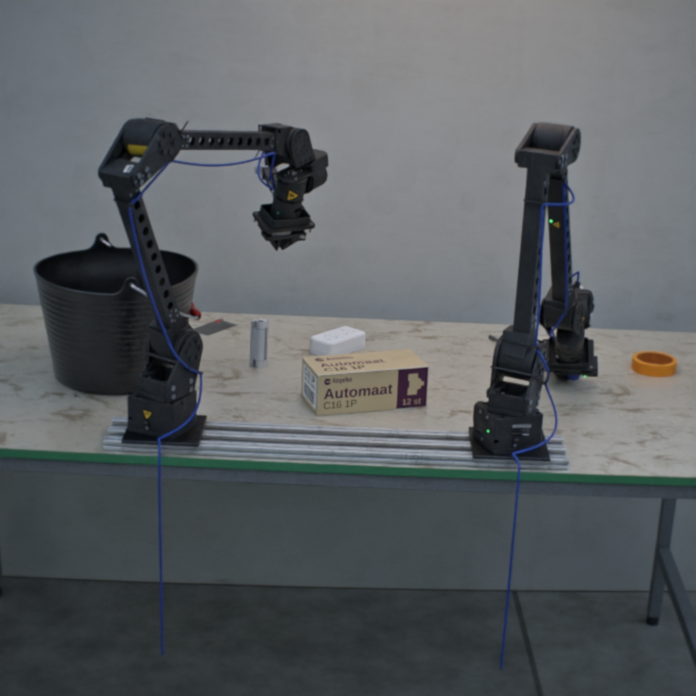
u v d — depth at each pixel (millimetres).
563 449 2717
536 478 2670
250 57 3357
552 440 2763
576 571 3807
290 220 2899
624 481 2669
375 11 3330
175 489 3703
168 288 2624
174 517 3728
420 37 3352
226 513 3727
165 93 3379
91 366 2901
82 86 3368
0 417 2805
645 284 3558
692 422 2918
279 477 2688
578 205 3490
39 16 3312
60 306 2866
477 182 3466
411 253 3519
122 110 3389
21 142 3406
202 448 2675
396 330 3385
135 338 2879
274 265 3520
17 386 2963
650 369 3155
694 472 2685
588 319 2994
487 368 3170
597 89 3400
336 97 3393
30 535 3736
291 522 3740
